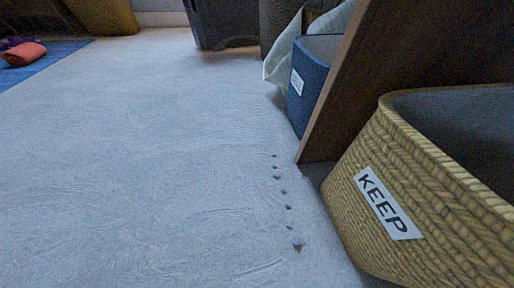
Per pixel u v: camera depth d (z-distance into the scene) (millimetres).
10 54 940
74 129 604
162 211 396
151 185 445
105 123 628
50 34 1535
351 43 202
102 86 833
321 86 357
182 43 1345
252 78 899
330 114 312
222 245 347
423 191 154
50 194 426
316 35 472
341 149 439
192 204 409
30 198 419
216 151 530
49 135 581
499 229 109
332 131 362
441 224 144
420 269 174
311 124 346
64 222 379
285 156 516
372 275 292
